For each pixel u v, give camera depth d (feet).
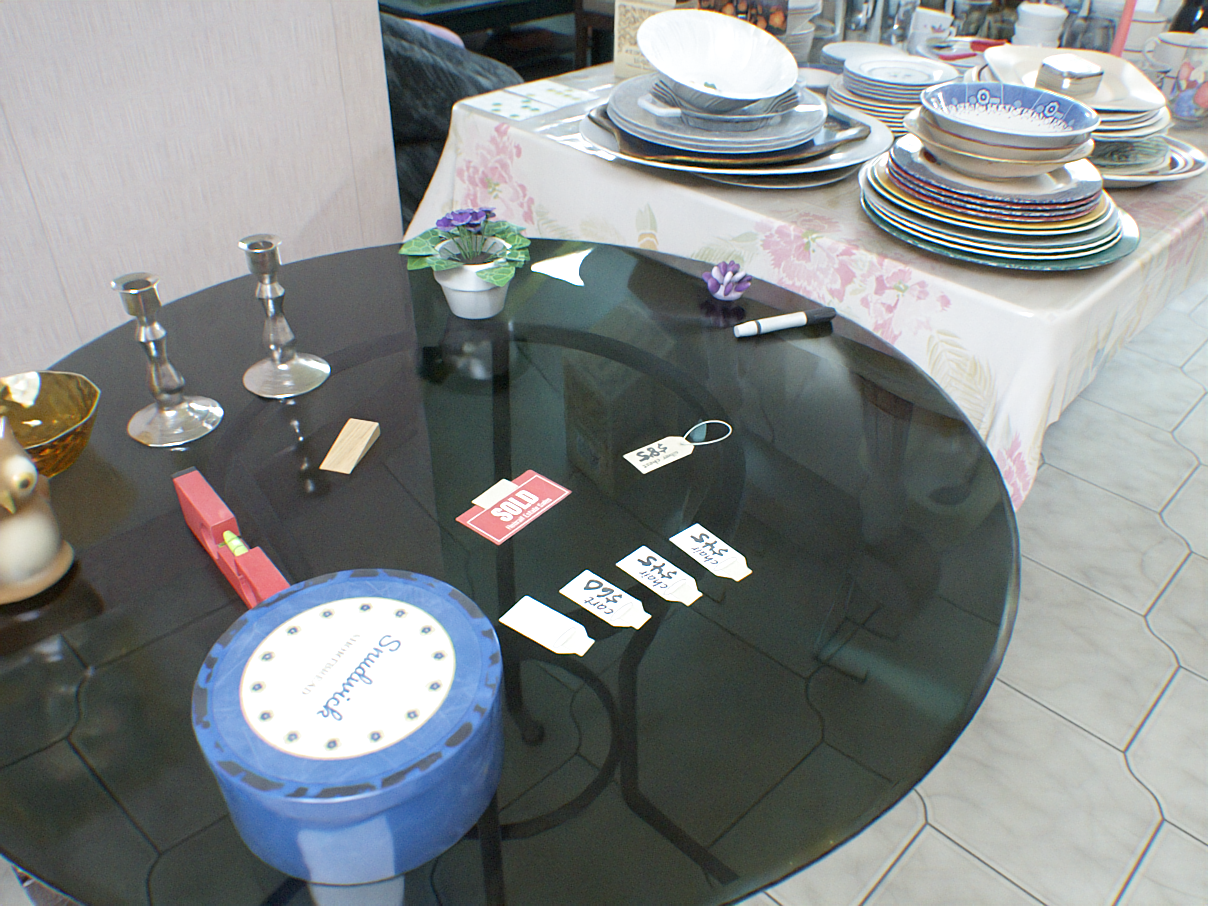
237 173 5.207
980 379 3.873
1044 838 4.638
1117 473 7.043
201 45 4.783
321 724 1.926
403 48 8.037
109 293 4.983
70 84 4.434
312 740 1.894
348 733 1.910
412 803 1.877
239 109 5.063
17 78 4.269
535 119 5.420
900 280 3.976
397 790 1.820
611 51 15.689
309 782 1.819
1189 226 4.437
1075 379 3.961
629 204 4.872
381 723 1.931
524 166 5.342
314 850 1.892
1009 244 3.853
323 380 3.504
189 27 4.705
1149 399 7.874
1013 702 5.310
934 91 4.202
